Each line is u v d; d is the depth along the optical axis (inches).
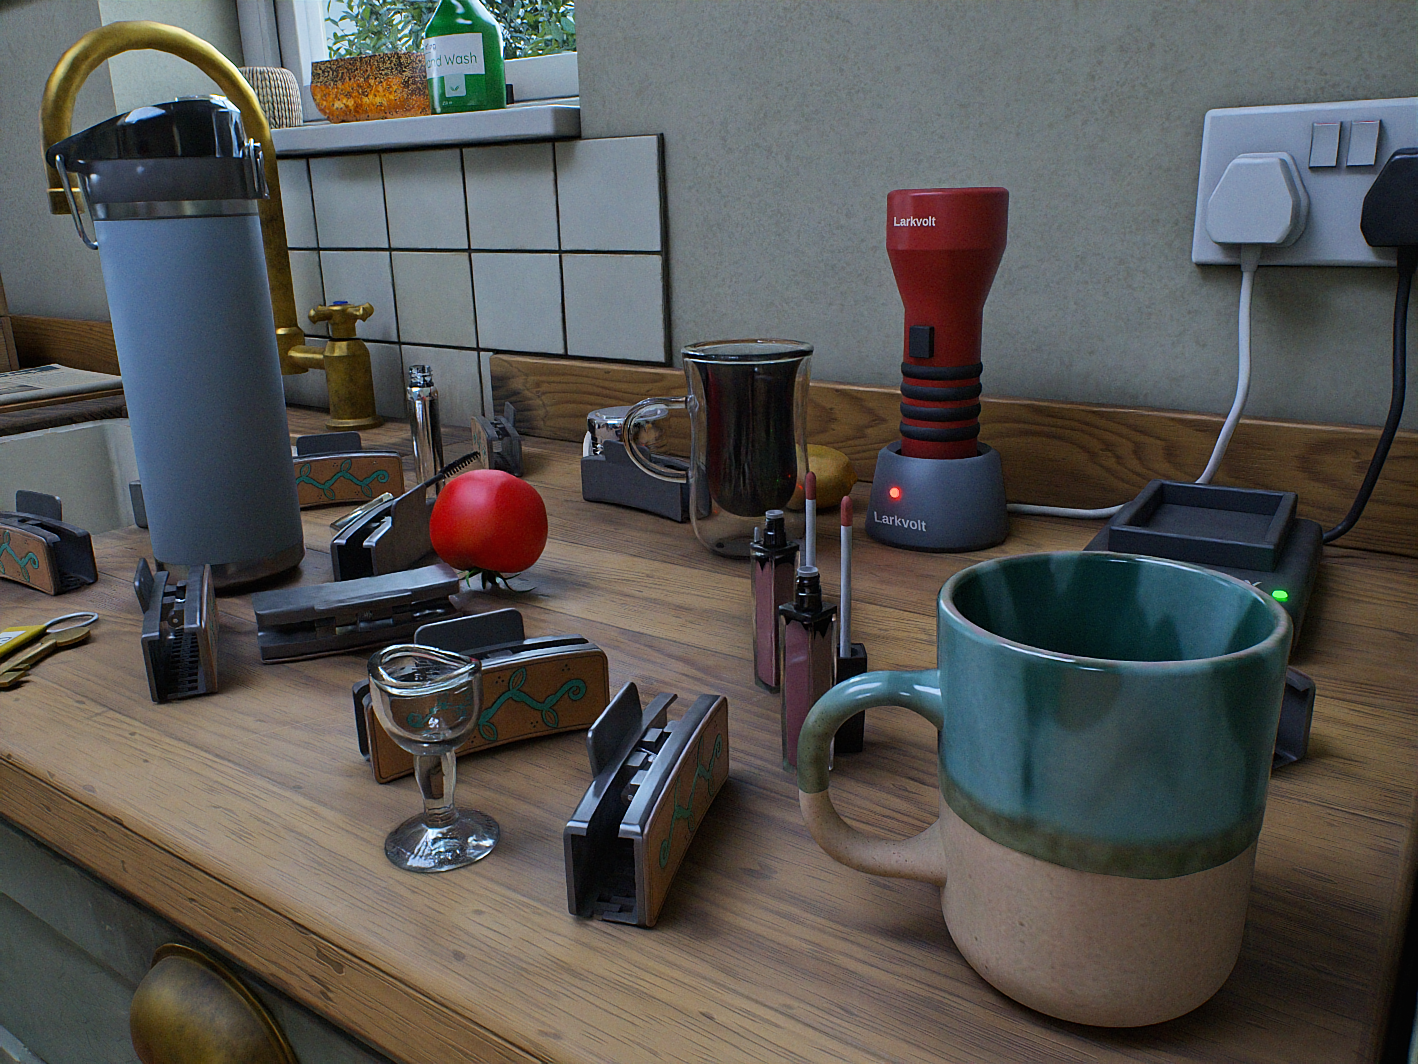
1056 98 27.34
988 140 28.54
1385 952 12.33
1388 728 17.23
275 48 54.06
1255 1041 11.08
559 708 17.51
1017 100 27.88
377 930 13.14
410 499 25.07
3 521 25.36
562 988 12.09
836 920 13.09
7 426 45.03
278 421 24.51
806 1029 11.41
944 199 24.05
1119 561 12.58
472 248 39.61
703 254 34.40
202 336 22.81
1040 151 27.87
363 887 13.96
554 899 13.62
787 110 31.57
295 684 19.88
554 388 38.37
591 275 36.77
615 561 26.03
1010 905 11.02
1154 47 25.83
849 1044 11.19
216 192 22.47
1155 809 10.11
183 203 22.10
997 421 29.48
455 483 23.31
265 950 14.38
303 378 47.14
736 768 16.58
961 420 25.90
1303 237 24.73
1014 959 11.16
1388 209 22.70
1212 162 25.39
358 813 15.65
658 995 11.95
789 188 32.14
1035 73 27.48
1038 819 10.51
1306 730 16.13
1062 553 12.74
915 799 15.61
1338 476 25.17
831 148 31.08
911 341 25.55
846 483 28.93
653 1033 11.41
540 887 13.87
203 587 20.58
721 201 33.55
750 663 20.23
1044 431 28.82
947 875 11.95
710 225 33.99
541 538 23.54
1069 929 10.71
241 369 23.43
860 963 12.35
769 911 13.28
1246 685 9.91
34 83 54.21
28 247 58.55
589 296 37.04
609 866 13.96
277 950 14.19
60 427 46.26
